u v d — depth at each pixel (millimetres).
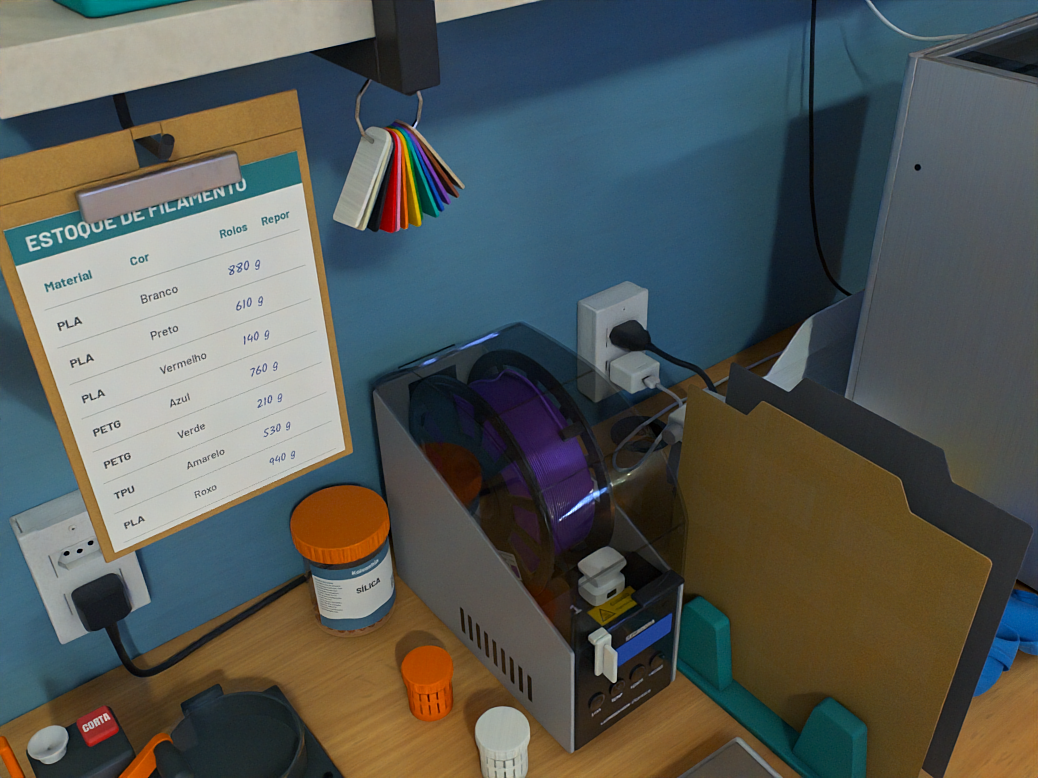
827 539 723
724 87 1079
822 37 1145
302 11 449
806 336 1132
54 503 793
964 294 882
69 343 498
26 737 848
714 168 1127
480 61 870
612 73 971
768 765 781
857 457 676
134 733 848
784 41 1107
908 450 700
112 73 411
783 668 810
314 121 798
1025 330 849
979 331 884
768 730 824
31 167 453
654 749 821
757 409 737
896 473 715
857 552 704
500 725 786
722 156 1127
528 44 894
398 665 901
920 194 881
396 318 937
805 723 810
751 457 759
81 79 405
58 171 461
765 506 764
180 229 508
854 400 1029
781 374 1134
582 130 979
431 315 962
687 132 1074
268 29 443
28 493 784
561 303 1067
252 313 555
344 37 467
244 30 437
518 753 773
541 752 822
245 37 439
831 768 771
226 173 504
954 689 737
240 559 946
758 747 820
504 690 874
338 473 976
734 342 1303
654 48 991
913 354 949
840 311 1155
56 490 798
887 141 1321
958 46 859
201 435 569
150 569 887
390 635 930
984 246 850
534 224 994
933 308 913
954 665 668
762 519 772
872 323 974
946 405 940
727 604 841
